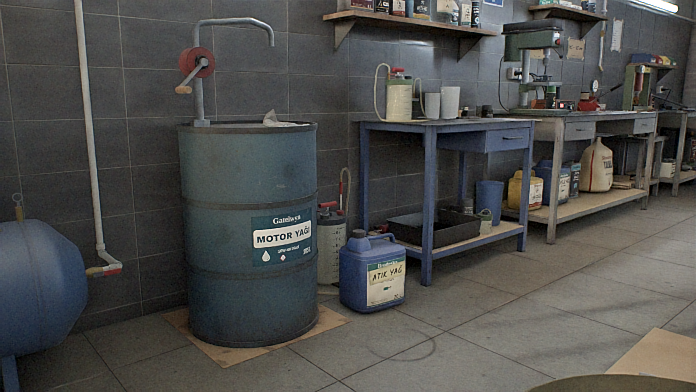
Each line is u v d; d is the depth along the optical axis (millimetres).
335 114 2898
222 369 1882
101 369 1875
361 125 2942
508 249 3384
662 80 6113
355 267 2341
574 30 4536
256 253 1975
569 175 3968
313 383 1794
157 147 2264
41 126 1958
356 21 2749
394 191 3314
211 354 1987
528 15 4023
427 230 2657
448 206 3714
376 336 2149
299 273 2098
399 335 2159
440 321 2295
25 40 1881
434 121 2864
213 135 1889
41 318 1568
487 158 3798
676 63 5777
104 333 2160
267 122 2215
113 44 2082
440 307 2448
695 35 6467
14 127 1901
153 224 2305
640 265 3068
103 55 2063
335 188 2981
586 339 2126
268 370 1878
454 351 2024
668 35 6028
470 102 3700
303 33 2675
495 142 2934
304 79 2723
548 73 4353
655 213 4455
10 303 1507
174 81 2269
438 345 2073
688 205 4793
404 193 3381
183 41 2268
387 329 2214
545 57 3481
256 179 1921
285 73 2643
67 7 1954
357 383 1795
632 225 4032
